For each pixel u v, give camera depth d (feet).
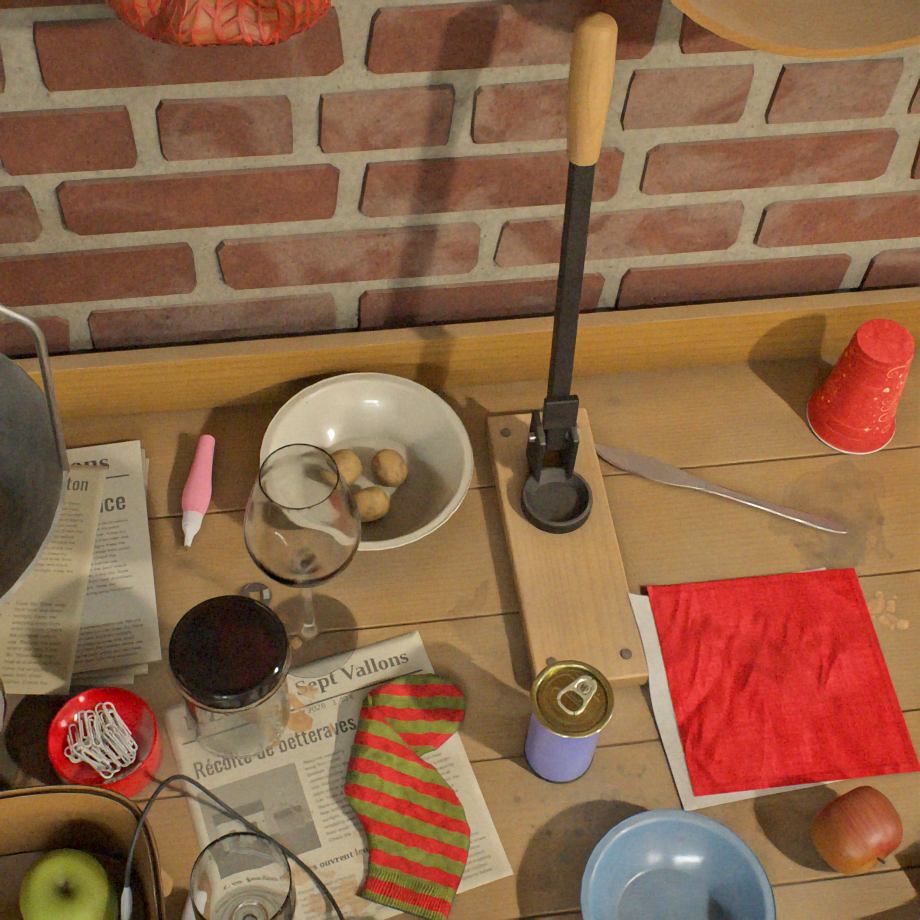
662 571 4.107
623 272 4.307
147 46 3.401
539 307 4.367
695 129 3.881
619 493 4.244
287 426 4.141
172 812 3.651
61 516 4.064
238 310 4.189
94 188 3.727
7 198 3.717
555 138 3.819
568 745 3.556
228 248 3.970
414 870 3.577
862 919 3.590
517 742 3.801
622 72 3.685
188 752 3.739
